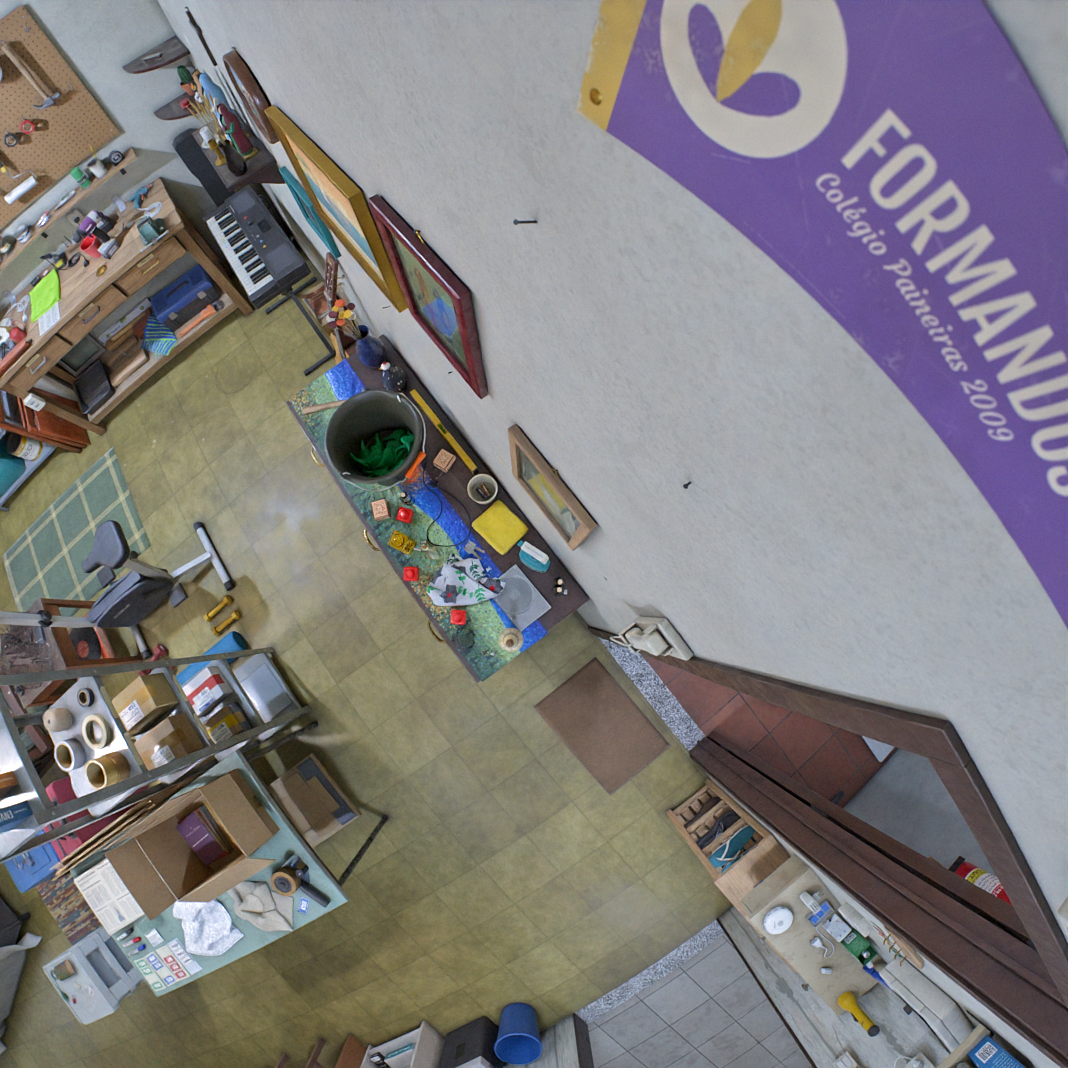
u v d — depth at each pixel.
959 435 0.164
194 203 2.229
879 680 0.337
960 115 0.090
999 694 0.215
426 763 2.227
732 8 0.120
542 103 0.245
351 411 1.525
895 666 0.306
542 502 1.160
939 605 0.232
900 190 0.124
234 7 0.543
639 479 0.546
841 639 0.359
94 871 1.331
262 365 2.645
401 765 2.222
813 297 0.191
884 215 0.136
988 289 0.119
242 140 1.211
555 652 2.352
